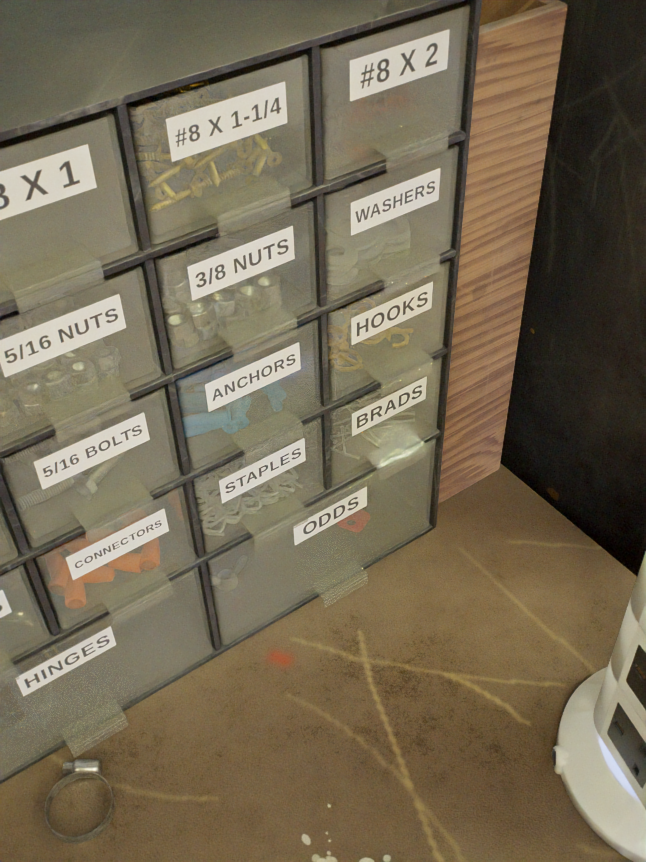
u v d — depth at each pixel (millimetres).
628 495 749
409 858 570
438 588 714
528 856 569
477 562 731
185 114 416
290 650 678
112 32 443
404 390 628
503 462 877
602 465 760
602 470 762
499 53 531
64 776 614
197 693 655
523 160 594
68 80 405
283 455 591
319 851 575
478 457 770
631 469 733
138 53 424
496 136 567
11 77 409
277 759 618
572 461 790
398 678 659
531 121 578
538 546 741
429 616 696
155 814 594
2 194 388
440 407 668
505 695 648
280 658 673
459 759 615
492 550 739
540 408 796
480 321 665
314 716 640
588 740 597
